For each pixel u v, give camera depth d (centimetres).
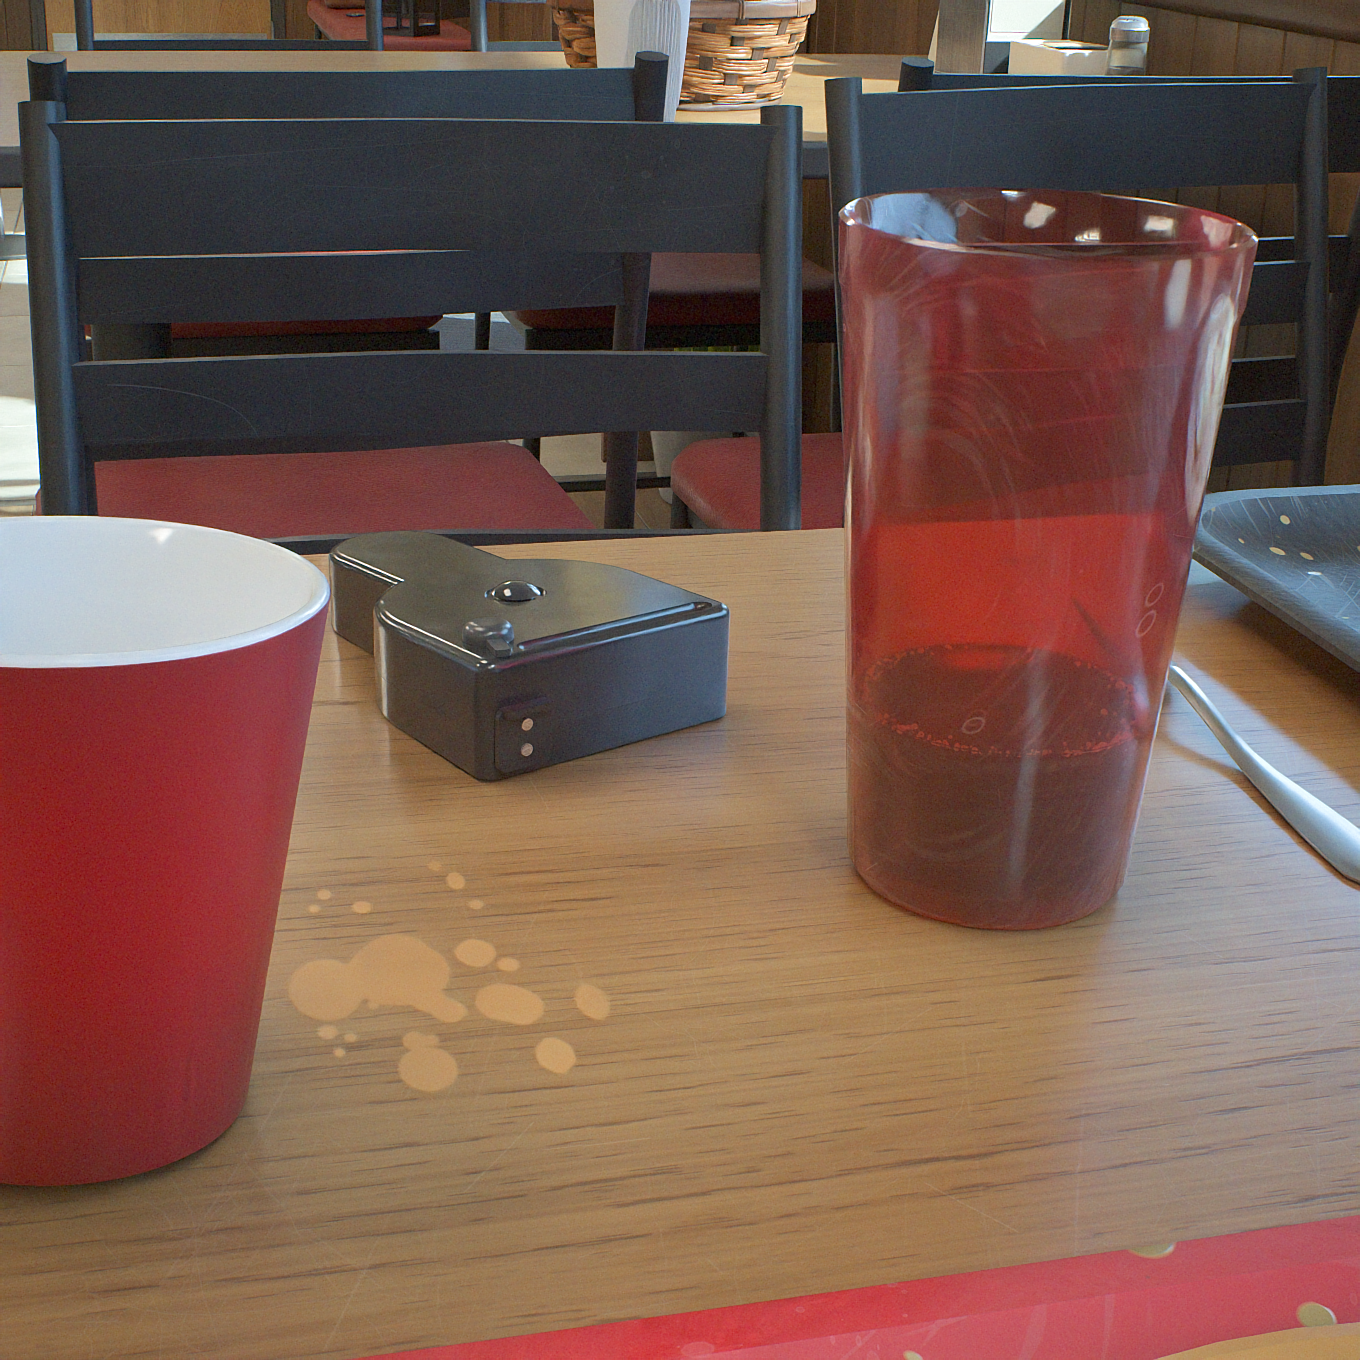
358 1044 40.6
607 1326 30.2
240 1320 32.9
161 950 33.9
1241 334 204.0
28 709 31.1
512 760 51.9
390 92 122.6
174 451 131.4
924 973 43.8
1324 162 134.4
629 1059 40.4
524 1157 37.3
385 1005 42.0
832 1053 40.8
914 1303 30.9
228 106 120.7
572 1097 39.1
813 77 216.5
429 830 49.4
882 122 118.9
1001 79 131.1
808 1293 33.9
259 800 34.4
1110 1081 40.1
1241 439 136.4
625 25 169.6
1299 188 134.9
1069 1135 38.4
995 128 123.6
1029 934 45.5
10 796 31.7
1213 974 44.1
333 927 44.9
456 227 103.6
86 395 100.1
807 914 46.1
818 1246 35.1
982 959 44.4
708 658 55.1
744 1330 30.2
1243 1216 36.2
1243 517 70.0
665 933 45.1
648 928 45.3
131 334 194.7
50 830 32.1
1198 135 131.0
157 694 31.8
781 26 184.7
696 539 70.7
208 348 233.0
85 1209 35.4
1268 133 133.0
